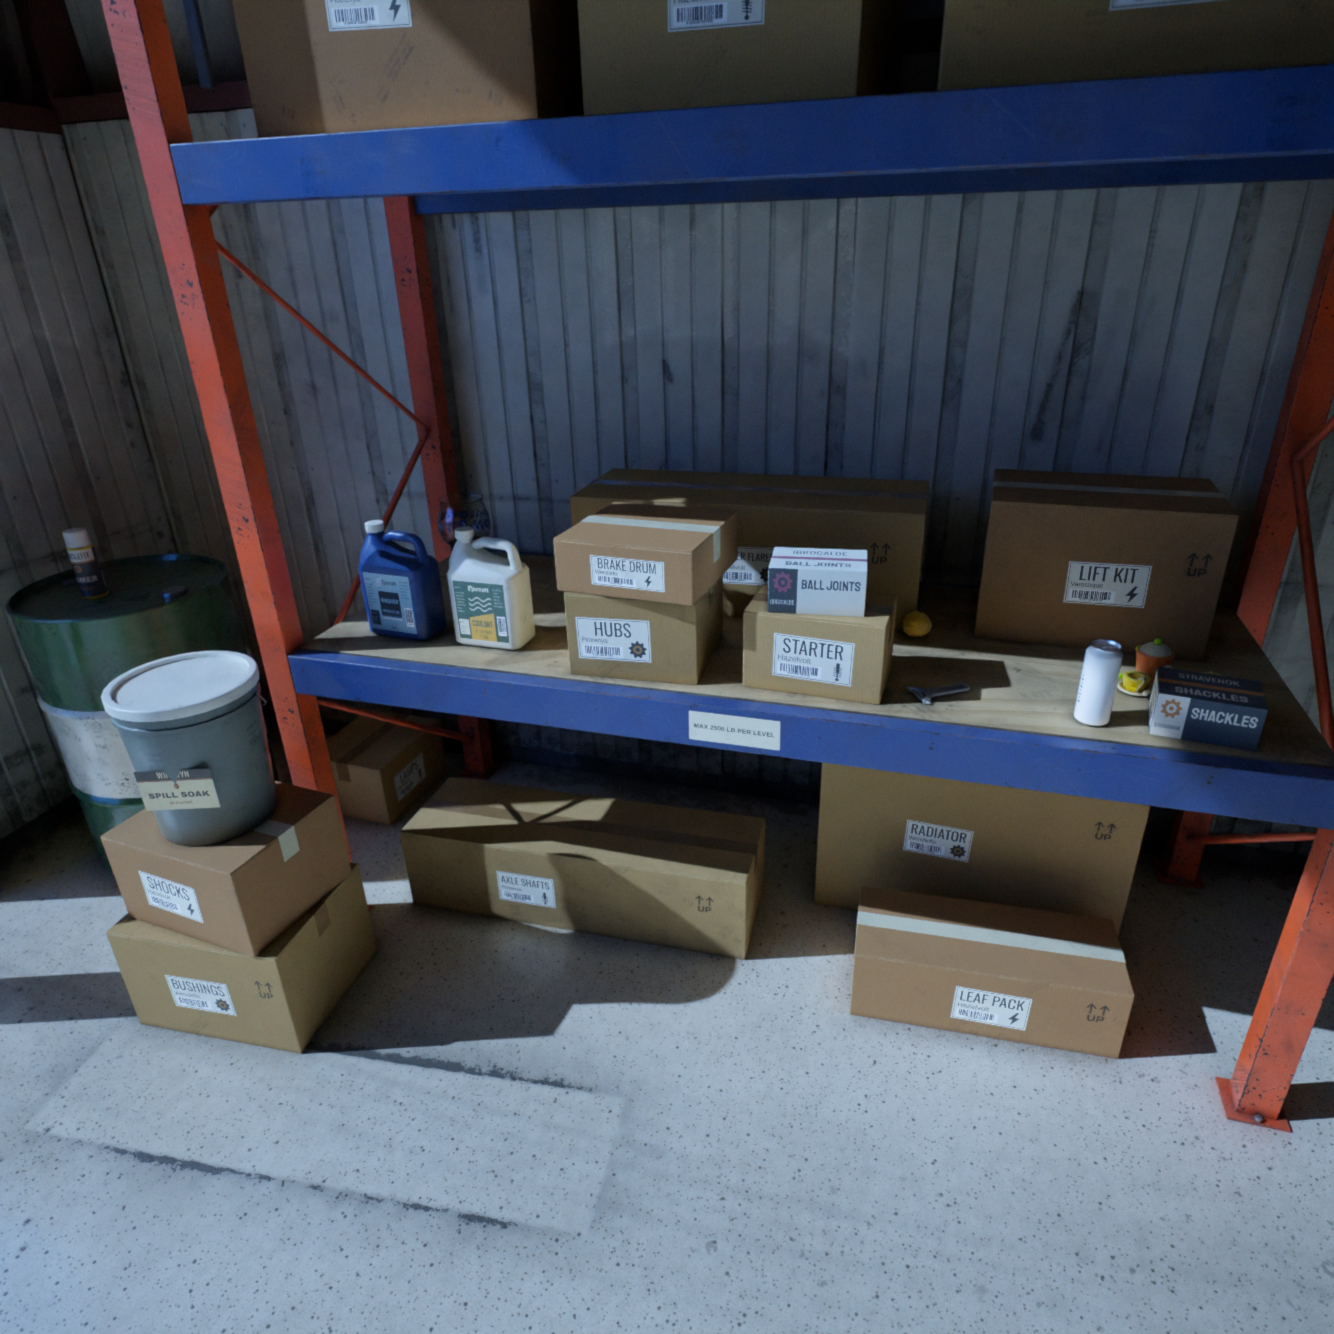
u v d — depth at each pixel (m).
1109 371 2.259
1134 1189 1.804
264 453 3.111
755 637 1.913
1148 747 1.710
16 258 2.732
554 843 2.467
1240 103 1.244
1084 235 2.155
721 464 2.654
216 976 2.102
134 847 2.034
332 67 1.681
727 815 2.569
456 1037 2.193
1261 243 2.062
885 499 2.226
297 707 2.261
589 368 2.648
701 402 2.593
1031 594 2.099
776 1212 1.778
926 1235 1.730
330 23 1.649
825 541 2.189
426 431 2.741
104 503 3.097
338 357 2.872
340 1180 1.862
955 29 1.375
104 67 2.859
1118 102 1.282
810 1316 1.605
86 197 2.901
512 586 2.105
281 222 2.738
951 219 2.220
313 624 3.372
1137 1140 1.901
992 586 2.121
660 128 1.468
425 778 3.181
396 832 2.975
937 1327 1.584
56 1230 1.780
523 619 2.167
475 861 2.506
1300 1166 1.839
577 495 2.335
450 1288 1.663
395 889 2.709
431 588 2.220
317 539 3.208
